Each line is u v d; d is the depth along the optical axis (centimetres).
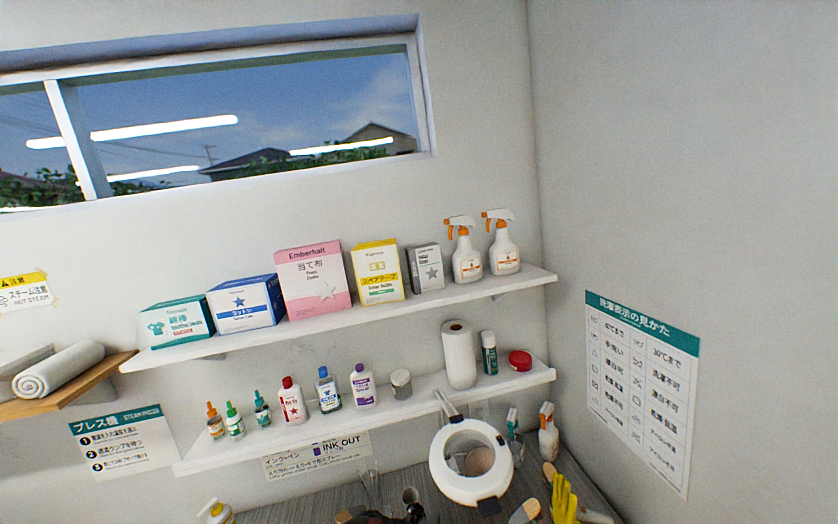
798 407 40.9
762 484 46.8
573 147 77.1
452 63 85.3
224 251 84.5
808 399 39.7
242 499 100.0
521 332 105.9
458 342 87.6
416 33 88.6
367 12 79.3
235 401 93.2
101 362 79.7
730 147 43.8
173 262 82.8
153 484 93.8
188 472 77.2
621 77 59.7
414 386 96.3
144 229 80.1
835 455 37.7
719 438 52.6
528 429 114.7
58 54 73.0
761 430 45.9
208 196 81.2
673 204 53.9
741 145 42.4
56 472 88.1
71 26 69.4
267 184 83.2
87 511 91.9
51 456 87.0
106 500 92.3
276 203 84.5
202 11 73.2
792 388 41.2
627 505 79.9
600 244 73.8
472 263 85.0
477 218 95.2
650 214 58.9
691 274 52.9
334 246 77.2
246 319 75.4
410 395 92.3
